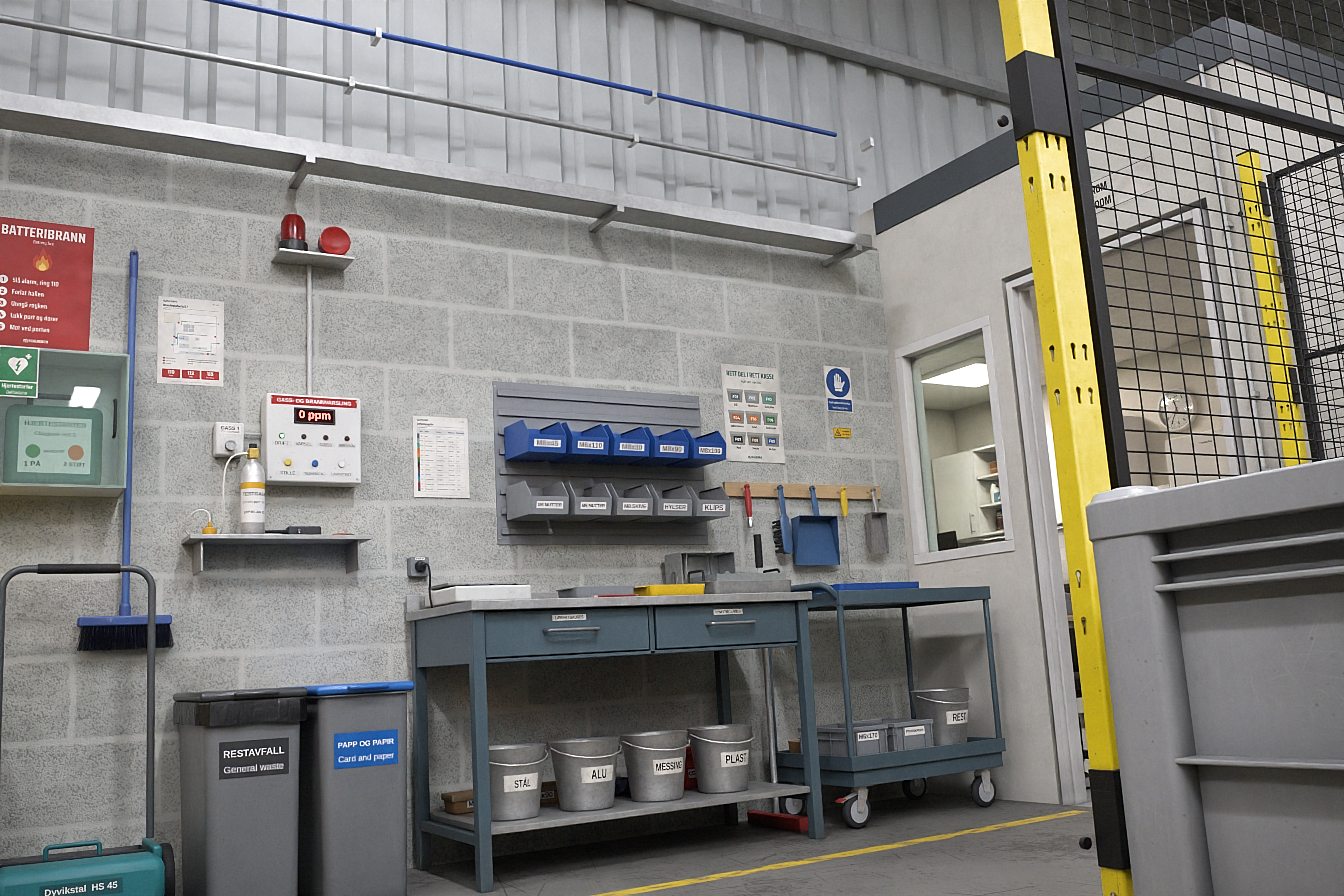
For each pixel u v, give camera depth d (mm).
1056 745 4632
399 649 4114
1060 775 4568
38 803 3463
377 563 4130
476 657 3605
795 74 5805
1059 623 4664
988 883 3175
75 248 3805
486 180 4361
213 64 4290
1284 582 1121
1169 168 4278
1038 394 4866
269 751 3323
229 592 3858
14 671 3496
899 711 5200
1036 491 4752
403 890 3453
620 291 4859
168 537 3792
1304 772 1096
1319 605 1091
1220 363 4059
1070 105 1666
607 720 4470
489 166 4784
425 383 4347
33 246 3740
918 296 5400
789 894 3204
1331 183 4274
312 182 4265
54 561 3608
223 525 3807
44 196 3785
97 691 3602
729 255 5185
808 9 5880
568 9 5178
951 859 3567
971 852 3662
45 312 3724
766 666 4561
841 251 5328
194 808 3369
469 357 4457
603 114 5121
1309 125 1963
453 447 4352
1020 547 4813
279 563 3958
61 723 3535
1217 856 1170
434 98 4512
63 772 3512
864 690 5122
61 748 3522
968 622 5042
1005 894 3023
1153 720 1205
